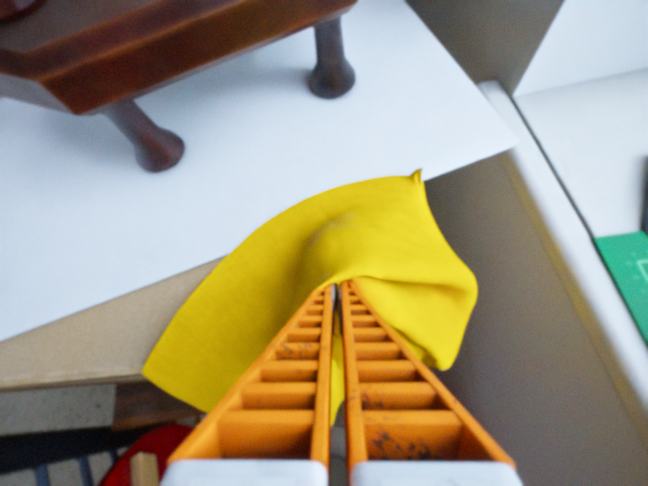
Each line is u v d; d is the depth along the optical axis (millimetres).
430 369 888
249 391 66
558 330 295
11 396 1113
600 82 285
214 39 140
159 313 192
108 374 183
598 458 276
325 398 63
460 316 192
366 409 66
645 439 191
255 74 267
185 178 230
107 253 212
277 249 198
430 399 65
